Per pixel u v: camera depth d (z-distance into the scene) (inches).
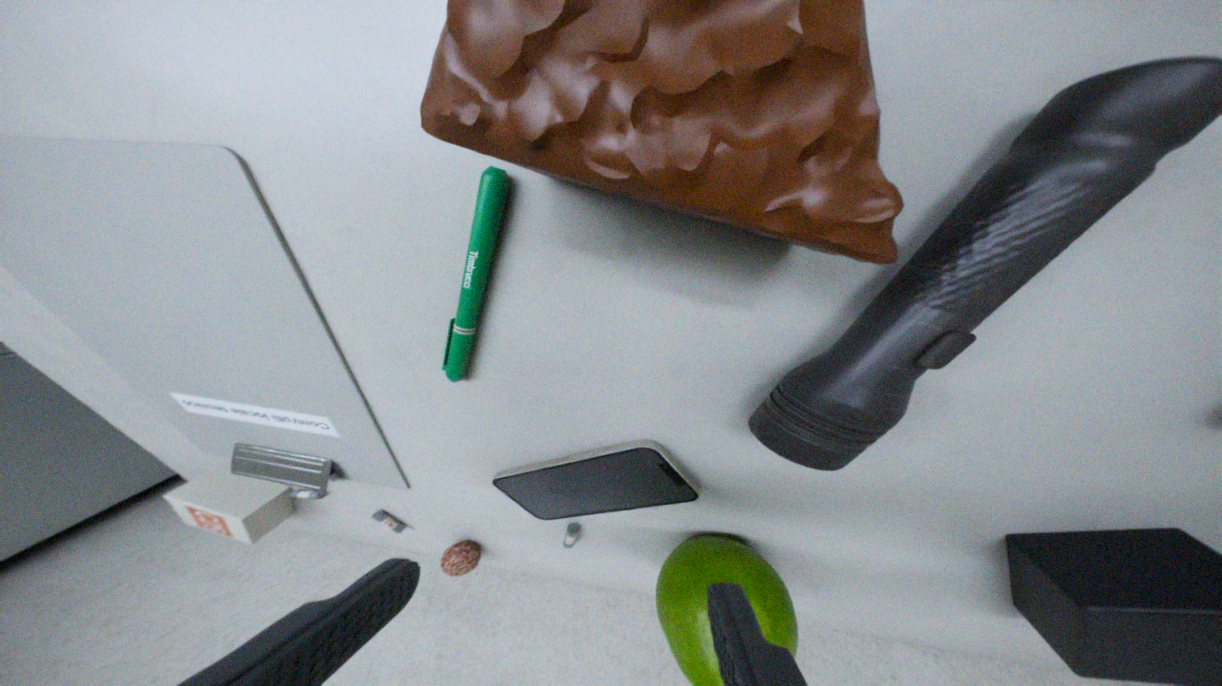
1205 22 3.05
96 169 5.95
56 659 11.80
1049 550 7.06
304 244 6.25
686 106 2.18
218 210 6.01
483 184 4.68
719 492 8.58
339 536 15.90
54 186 6.34
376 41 4.22
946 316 3.85
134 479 17.75
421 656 11.78
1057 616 7.21
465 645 12.08
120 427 12.78
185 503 11.68
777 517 8.79
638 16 1.99
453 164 4.94
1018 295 4.66
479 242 5.21
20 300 8.94
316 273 6.62
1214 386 4.92
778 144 2.18
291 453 11.16
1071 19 3.17
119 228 6.68
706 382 6.53
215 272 6.93
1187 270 4.16
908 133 3.86
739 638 3.20
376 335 7.36
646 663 11.54
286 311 7.25
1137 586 6.14
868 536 8.59
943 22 3.32
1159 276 4.25
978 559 8.35
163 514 17.76
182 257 6.84
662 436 7.69
